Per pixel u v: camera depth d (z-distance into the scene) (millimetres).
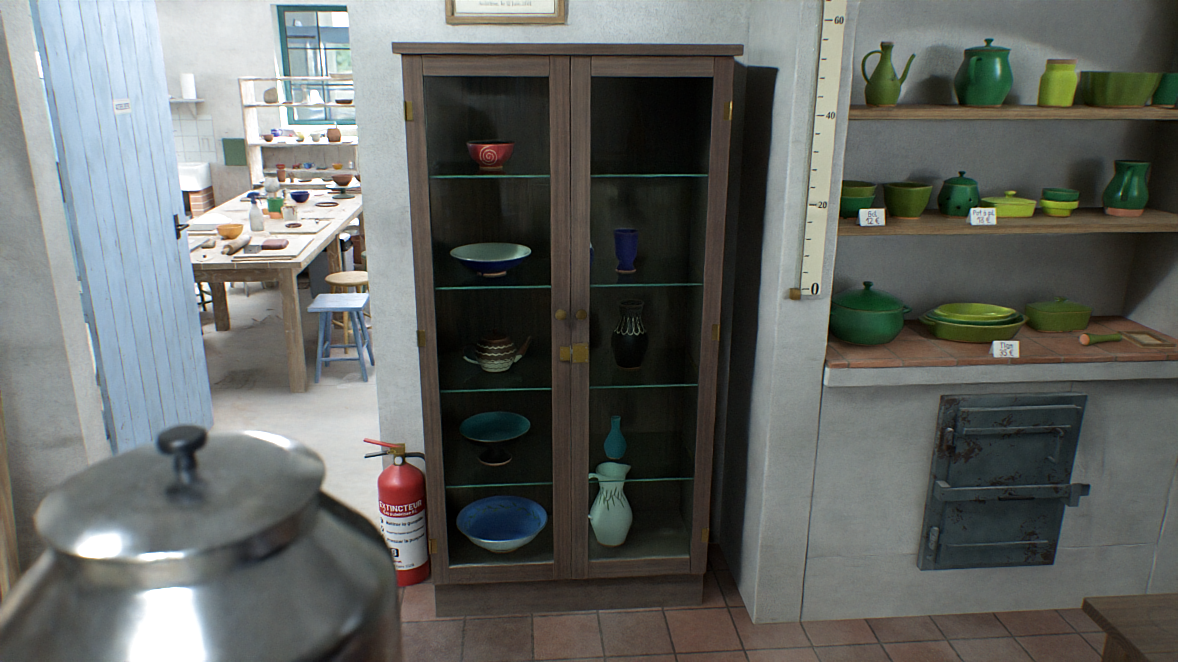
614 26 2659
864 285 2664
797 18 2229
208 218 5375
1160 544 2828
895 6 2595
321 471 540
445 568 2740
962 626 2789
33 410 2883
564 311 2482
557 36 2654
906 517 2718
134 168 3405
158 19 7888
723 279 2943
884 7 2594
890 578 2785
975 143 2747
